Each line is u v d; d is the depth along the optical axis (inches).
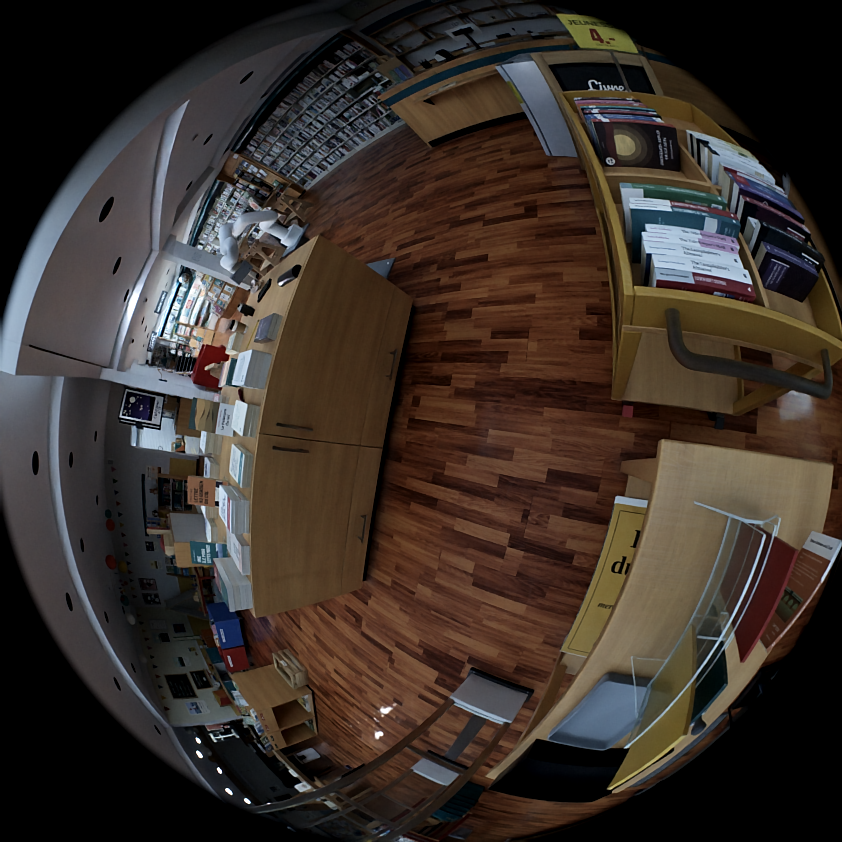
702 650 4.17
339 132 111.08
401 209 78.30
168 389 97.66
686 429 29.55
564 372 43.01
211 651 125.81
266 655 96.91
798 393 13.27
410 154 86.84
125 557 126.63
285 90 60.52
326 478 47.45
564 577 36.92
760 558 3.32
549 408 43.78
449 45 37.93
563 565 37.54
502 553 44.00
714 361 8.54
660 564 9.18
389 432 63.33
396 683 50.05
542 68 12.70
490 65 30.01
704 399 23.52
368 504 56.79
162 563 165.23
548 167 47.78
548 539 40.02
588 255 41.72
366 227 88.66
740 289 6.29
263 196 113.72
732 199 4.99
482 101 49.02
